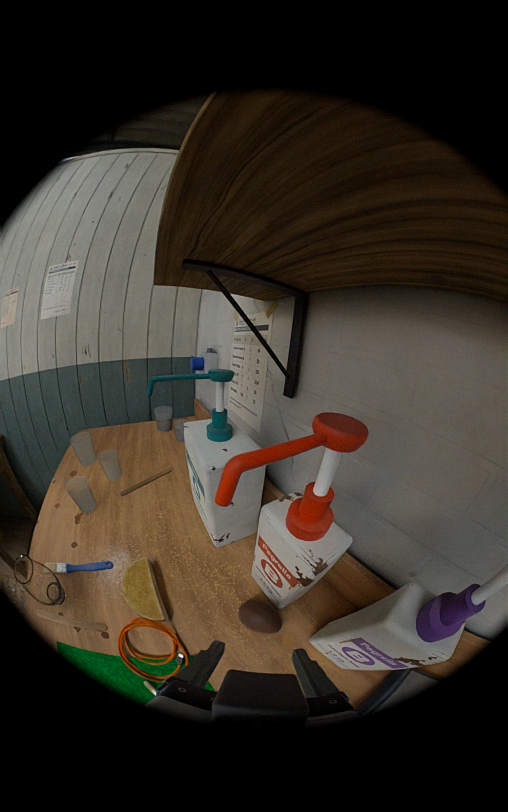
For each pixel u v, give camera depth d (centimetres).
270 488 39.9
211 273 18.5
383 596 14.8
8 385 25.8
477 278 5.4
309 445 10.5
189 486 48.4
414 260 8.8
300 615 18.3
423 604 5.4
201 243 12.3
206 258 15.8
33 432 43.6
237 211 7.8
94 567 15.5
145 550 25.7
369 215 6.0
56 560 10.5
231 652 10.2
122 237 44.6
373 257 11.1
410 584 8.1
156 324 77.2
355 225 7.6
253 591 23.0
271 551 17.7
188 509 40.3
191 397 103.0
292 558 14.4
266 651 11.0
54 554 11.3
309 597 22.0
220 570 26.5
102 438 59.2
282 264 17.2
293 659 5.1
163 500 40.9
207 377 27.5
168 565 24.4
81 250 33.3
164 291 72.6
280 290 26.0
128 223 41.7
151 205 42.3
